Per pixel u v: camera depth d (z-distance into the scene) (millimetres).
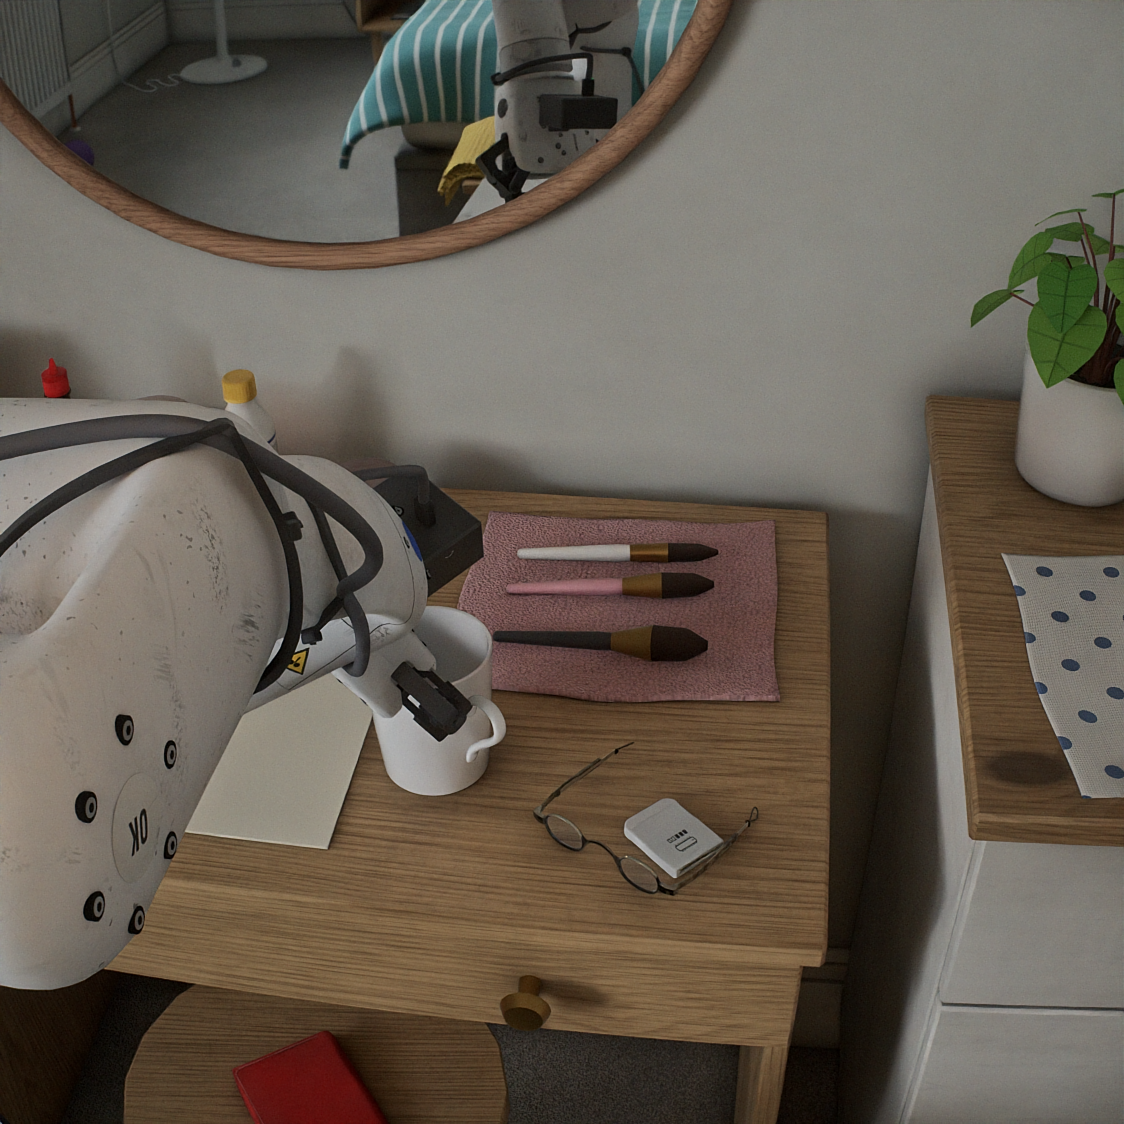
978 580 986
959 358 1192
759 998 948
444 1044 1200
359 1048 1196
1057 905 865
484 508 1280
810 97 1084
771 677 1087
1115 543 1017
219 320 1267
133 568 361
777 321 1198
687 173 1134
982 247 1133
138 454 396
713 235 1162
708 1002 957
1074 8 1008
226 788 1006
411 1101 1153
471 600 1168
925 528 1230
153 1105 1143
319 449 1331
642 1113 1642
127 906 339
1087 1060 952
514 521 1253
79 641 335
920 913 1062
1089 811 808
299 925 968
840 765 1465
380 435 1314
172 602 368
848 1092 1433
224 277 1241
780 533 1243
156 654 357
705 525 1245
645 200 1153
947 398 1182
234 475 414
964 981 915
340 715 1066
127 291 1261
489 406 1282
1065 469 1037
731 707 1070
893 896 1243
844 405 1233
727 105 1097
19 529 391
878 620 1356
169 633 364
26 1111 1525
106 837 326
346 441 1322
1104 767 835
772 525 1241
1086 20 1012
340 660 686
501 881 940
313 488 440
